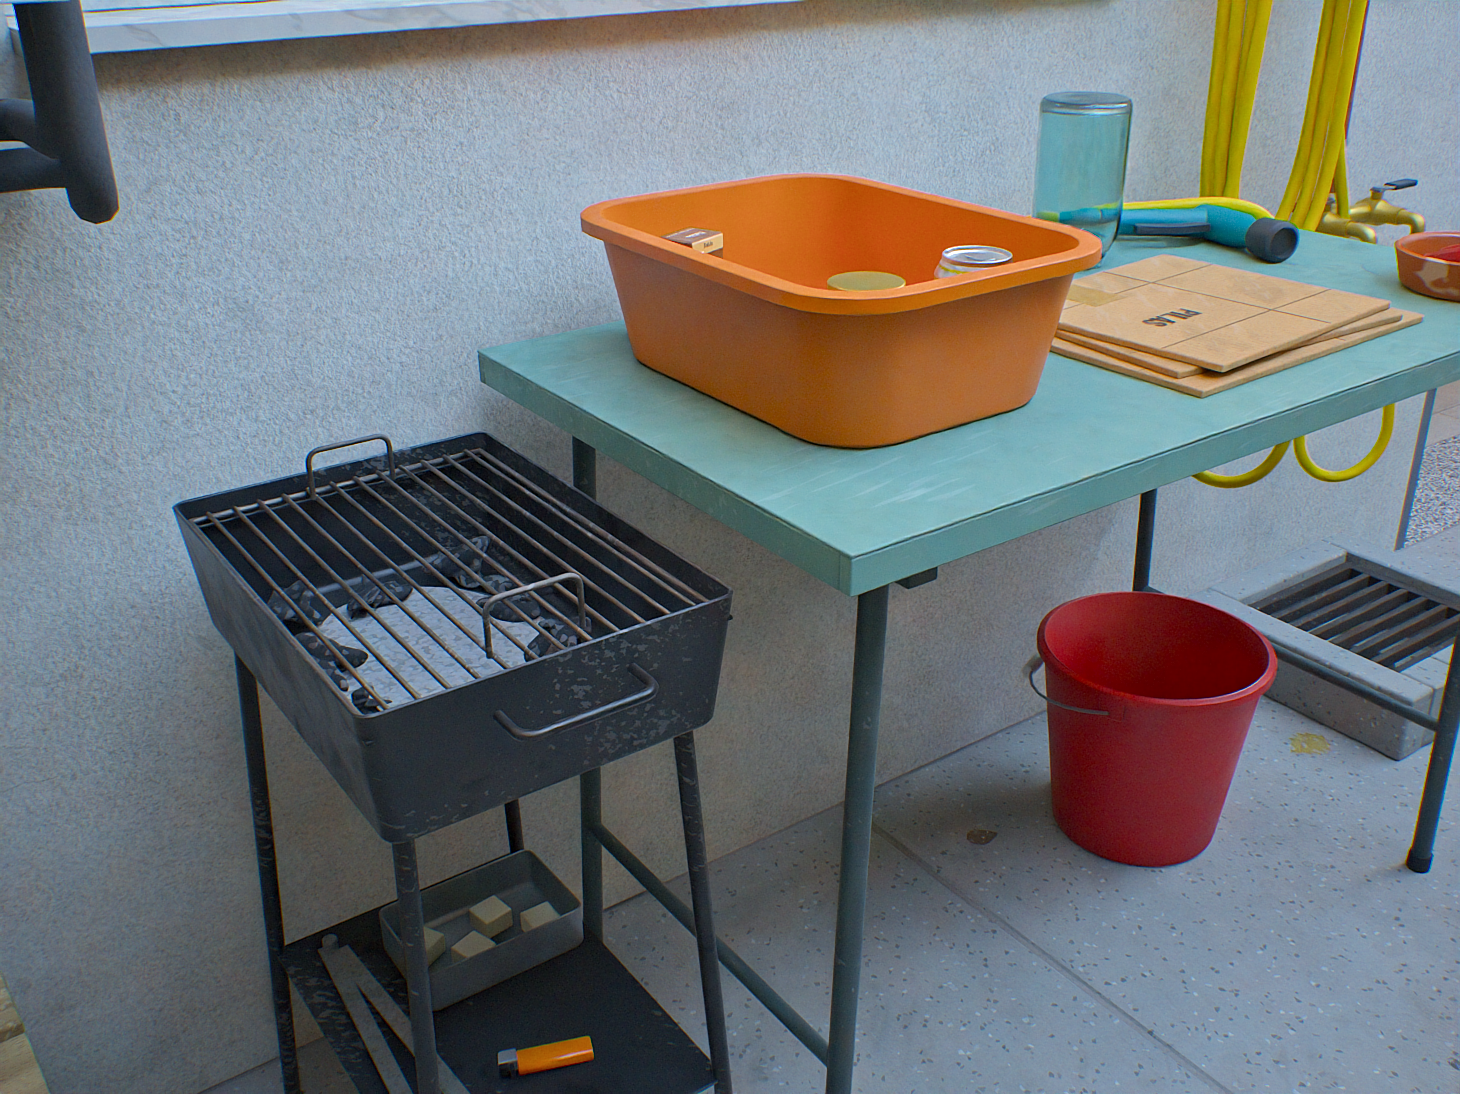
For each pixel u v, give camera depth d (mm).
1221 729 1634
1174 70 1759
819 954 1607
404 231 1250
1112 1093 1420
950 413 1088
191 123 1118
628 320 1237
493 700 898
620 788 1631
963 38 1545
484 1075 1188
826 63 1451
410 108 1216
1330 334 1268
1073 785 1738
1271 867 1736
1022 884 1713
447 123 1239
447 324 1305
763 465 1040
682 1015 1525
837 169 1506
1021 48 1599
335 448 1164
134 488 1190
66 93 856
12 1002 1182
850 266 1351
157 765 1288
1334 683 1747
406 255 1259
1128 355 1218
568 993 1273
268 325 1209
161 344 1163
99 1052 1355
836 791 1857
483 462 1237
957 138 1590
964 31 1543
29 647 1185
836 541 921
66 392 1133
